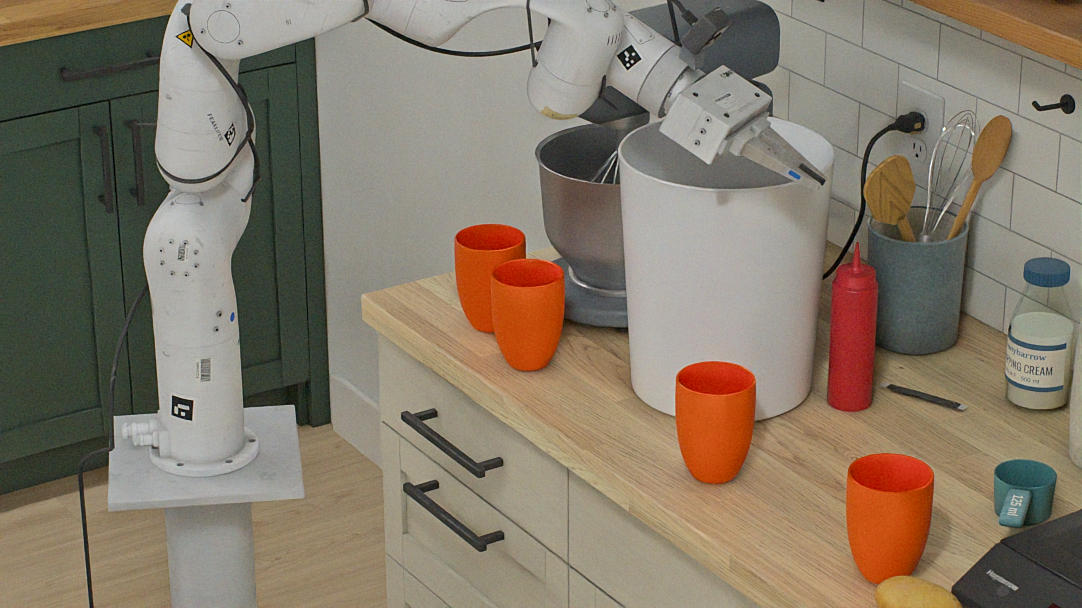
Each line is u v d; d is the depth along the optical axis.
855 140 3.547
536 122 4.264
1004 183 3.308
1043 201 3.254
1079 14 2.907
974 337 3.367
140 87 4.714
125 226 4.794
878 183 3.176
